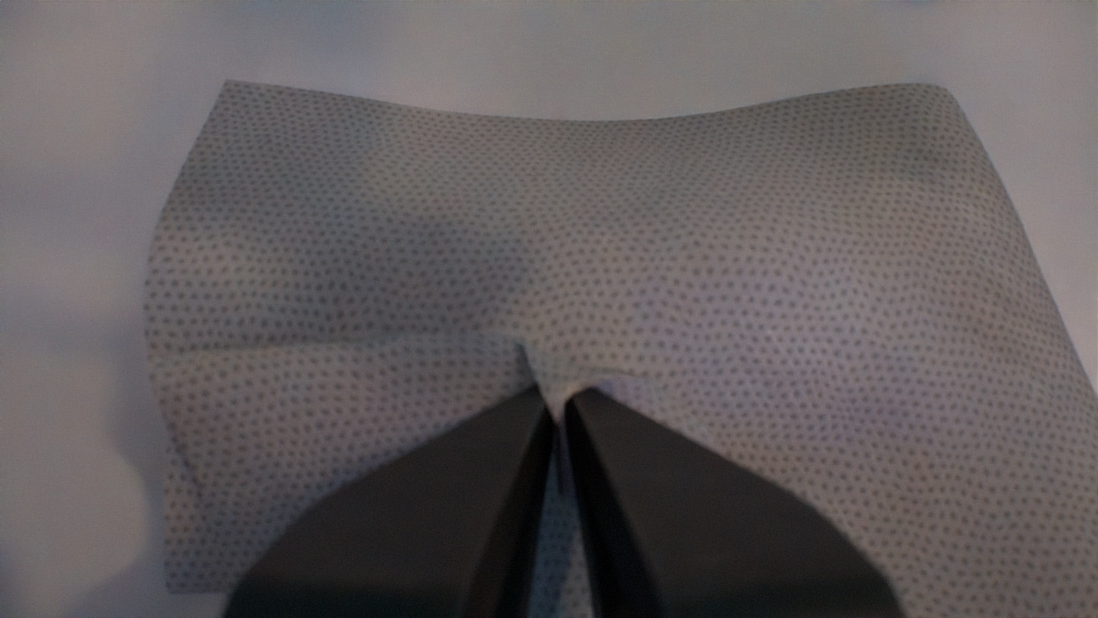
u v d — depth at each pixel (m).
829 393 0.157
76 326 0.180
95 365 0.179
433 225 0.160
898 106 0.191
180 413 0.143
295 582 0.072
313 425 0.145
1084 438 0.163
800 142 0.184
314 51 0.198
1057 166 0.207
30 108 0.190
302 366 0.143
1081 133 0.209
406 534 0.082
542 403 0.128
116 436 0.176
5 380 0.177
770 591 0.071
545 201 0.166
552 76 0.202
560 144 0.188
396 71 0.199
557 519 0.147
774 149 0.182
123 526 0.172
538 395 0.132
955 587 0.155
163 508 0.174
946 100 0.194
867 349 0.157
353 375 0.143
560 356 0.150
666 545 0.080
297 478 0.151
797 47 0.208
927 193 0.175
